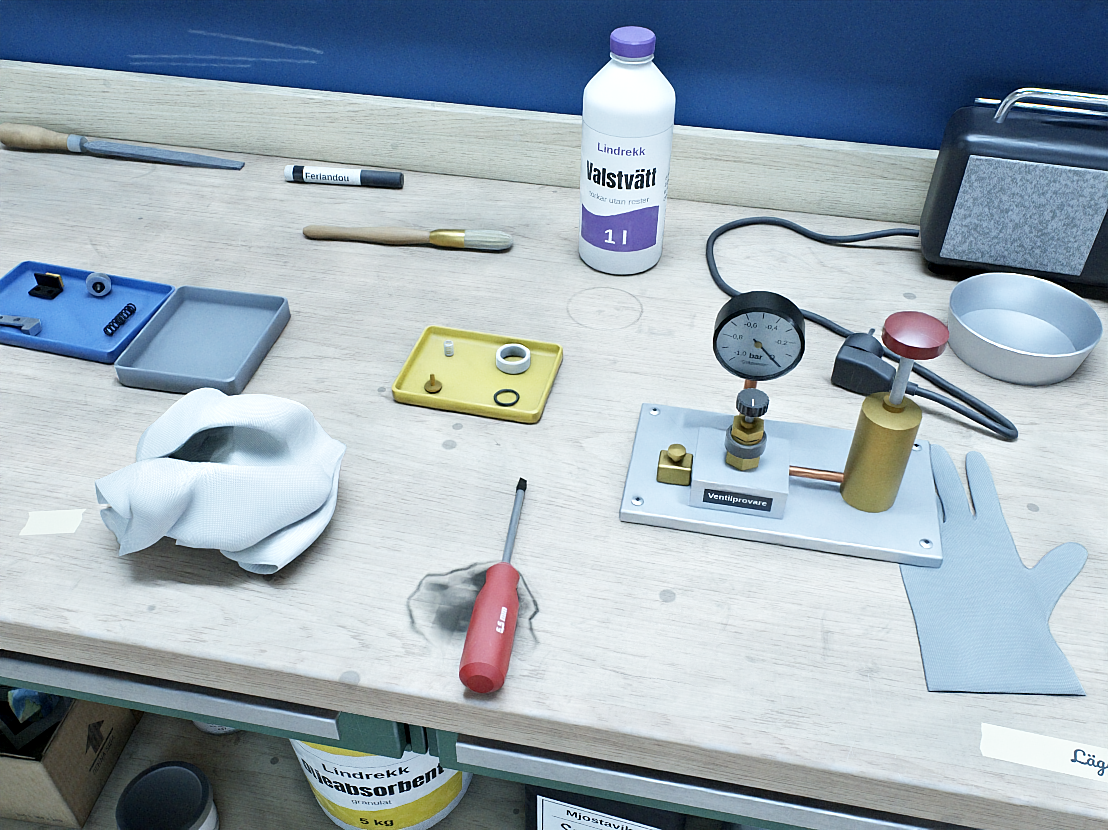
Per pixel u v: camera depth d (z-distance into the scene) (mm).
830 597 708
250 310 955
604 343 930
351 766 1148
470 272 1018
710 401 869
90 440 820
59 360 899
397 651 668
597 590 710
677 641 678
